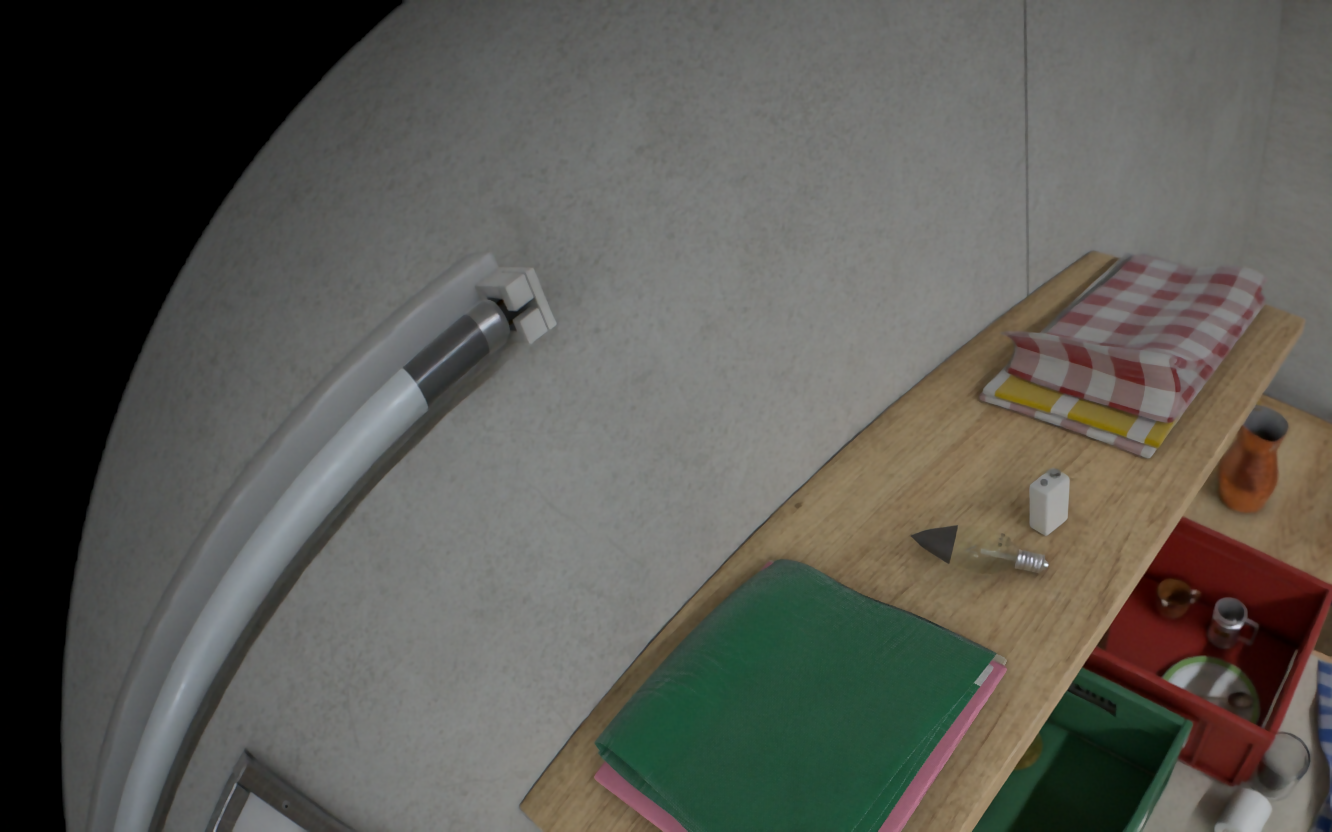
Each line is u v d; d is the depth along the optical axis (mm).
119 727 107
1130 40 560
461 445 289
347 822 303
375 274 184
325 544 234
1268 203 1229
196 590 146
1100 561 526
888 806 417
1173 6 568
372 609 279
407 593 298
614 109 238
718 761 429
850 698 449
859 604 487
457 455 290
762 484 534
